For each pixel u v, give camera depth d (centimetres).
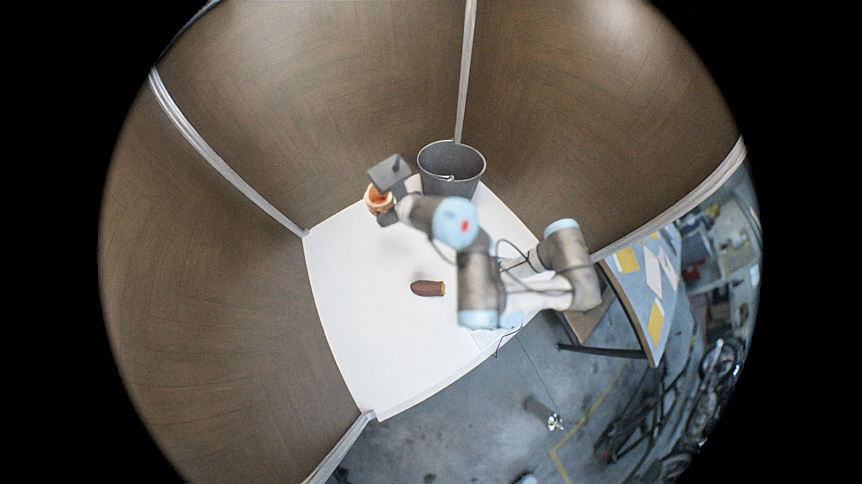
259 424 13.1
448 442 80.5
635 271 47.6
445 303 60.4
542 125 40.2
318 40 19.5
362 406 43.7
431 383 48.0
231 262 26.8
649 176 18.9
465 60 42.3
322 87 32.4
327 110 39.6
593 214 40.3
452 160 70.9
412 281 64.3
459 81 52.4
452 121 71.1
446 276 64.9
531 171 55.5
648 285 43.5
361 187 77.3
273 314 35.1
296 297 49.8
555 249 25.2
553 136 39.3
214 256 21.7
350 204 81.9
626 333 100.9
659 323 34.6
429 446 79.3
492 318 19.6
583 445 59.8
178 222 12.1
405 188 26.5
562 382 93.4
